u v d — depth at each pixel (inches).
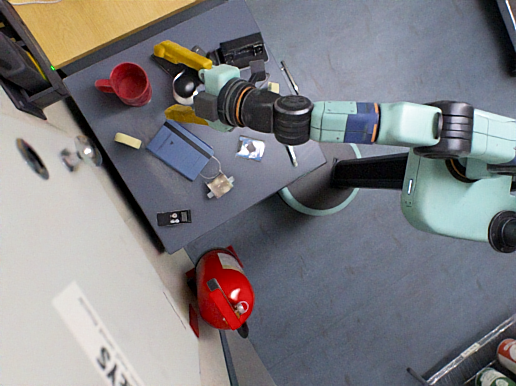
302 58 71.07
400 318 78.05
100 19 36.44
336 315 74.67
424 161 27.57
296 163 38.32
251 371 70.87
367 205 75.38
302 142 18.70
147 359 10.56
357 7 73.28
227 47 34.22
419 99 77.19
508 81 82.15
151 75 35.13
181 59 20.60
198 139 36.20
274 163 38.20
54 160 12.59
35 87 23.07
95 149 13.53
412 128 17.31
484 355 75.25
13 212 7.90
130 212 36.34
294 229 71.99
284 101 18.14
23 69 20.47
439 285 79.96
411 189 28.39
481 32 80.07
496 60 81.23
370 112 17.45
